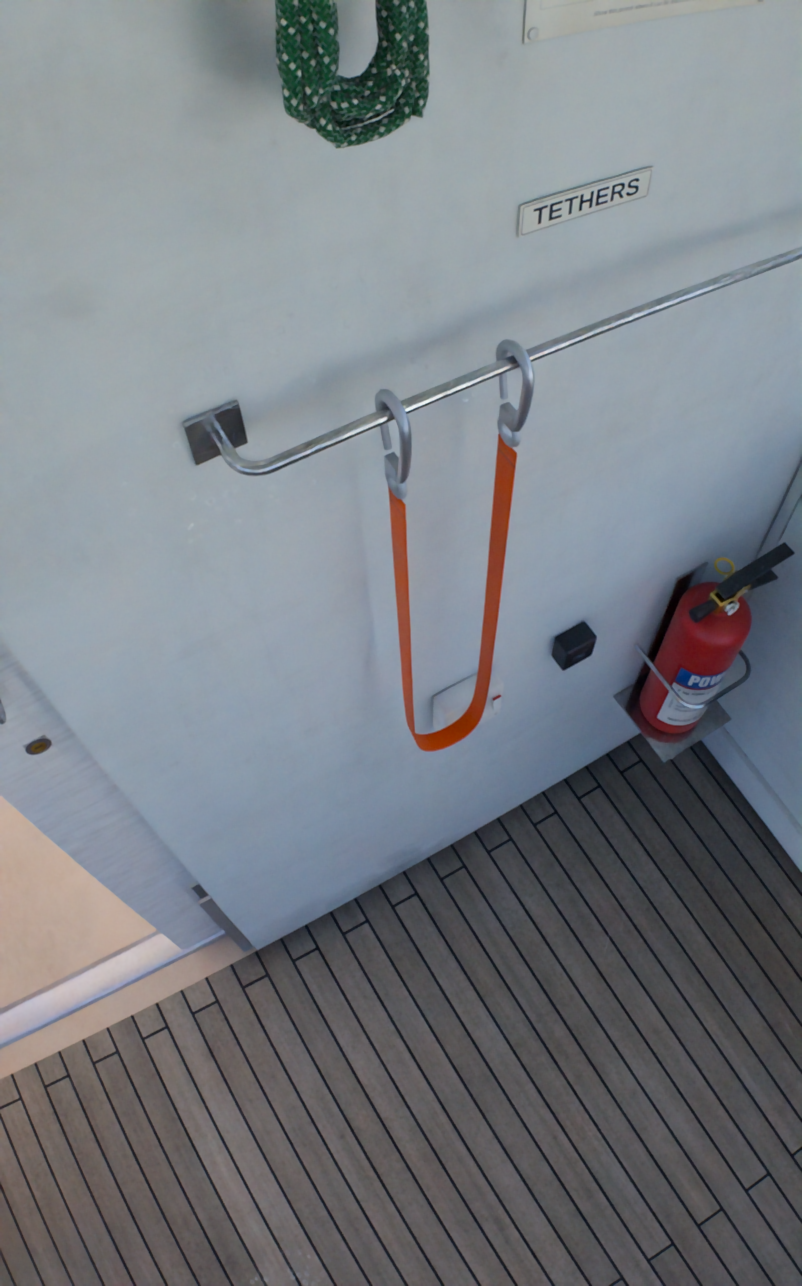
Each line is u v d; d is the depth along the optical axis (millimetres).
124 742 833
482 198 555
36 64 352
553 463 850
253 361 568
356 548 791
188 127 419
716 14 514
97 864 1144
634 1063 1463
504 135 522
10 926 1616
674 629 1271
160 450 584
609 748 1760
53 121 379
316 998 1545
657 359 803
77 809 1010
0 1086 1456
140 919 1624
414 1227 1333
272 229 496
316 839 1296
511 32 462
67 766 931
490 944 1588
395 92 392
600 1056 1473
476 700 1068
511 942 1588
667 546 1145
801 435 1105
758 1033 1476
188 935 1539
